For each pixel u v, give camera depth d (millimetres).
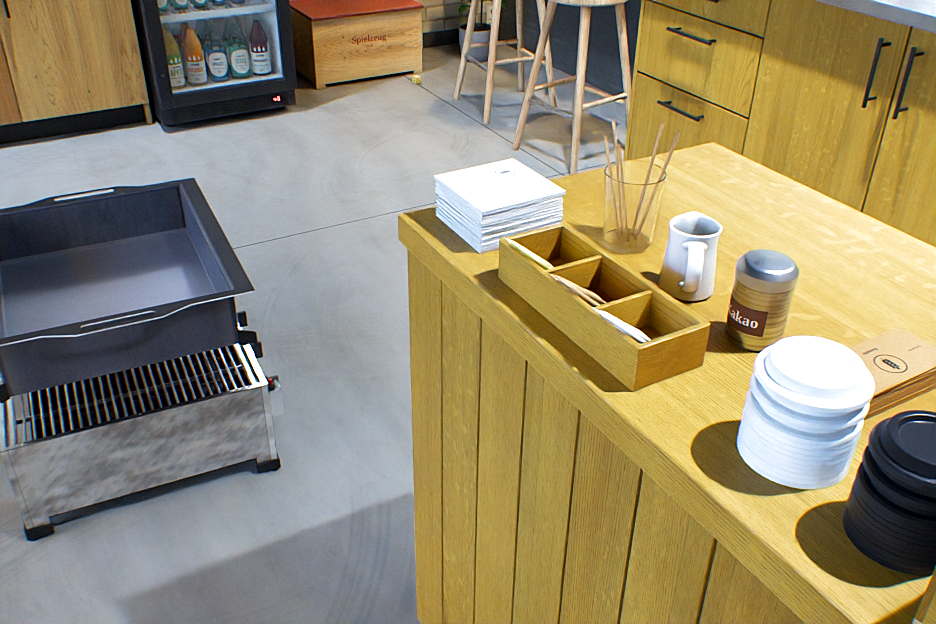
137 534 1895
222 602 1747
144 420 1853
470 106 4196
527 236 1021
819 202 1219
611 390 854
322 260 2918
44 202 2154
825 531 703
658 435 799
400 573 1814
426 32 4955
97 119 3872
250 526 1919
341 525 1924
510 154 3703
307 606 1742
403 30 4452
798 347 754
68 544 1869
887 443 652
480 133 3902
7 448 1754
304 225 3130
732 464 768
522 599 1164
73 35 3606
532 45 4850
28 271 2136
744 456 772
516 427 1051
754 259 886
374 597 1762
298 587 1781
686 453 779
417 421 1341
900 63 2255
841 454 729
